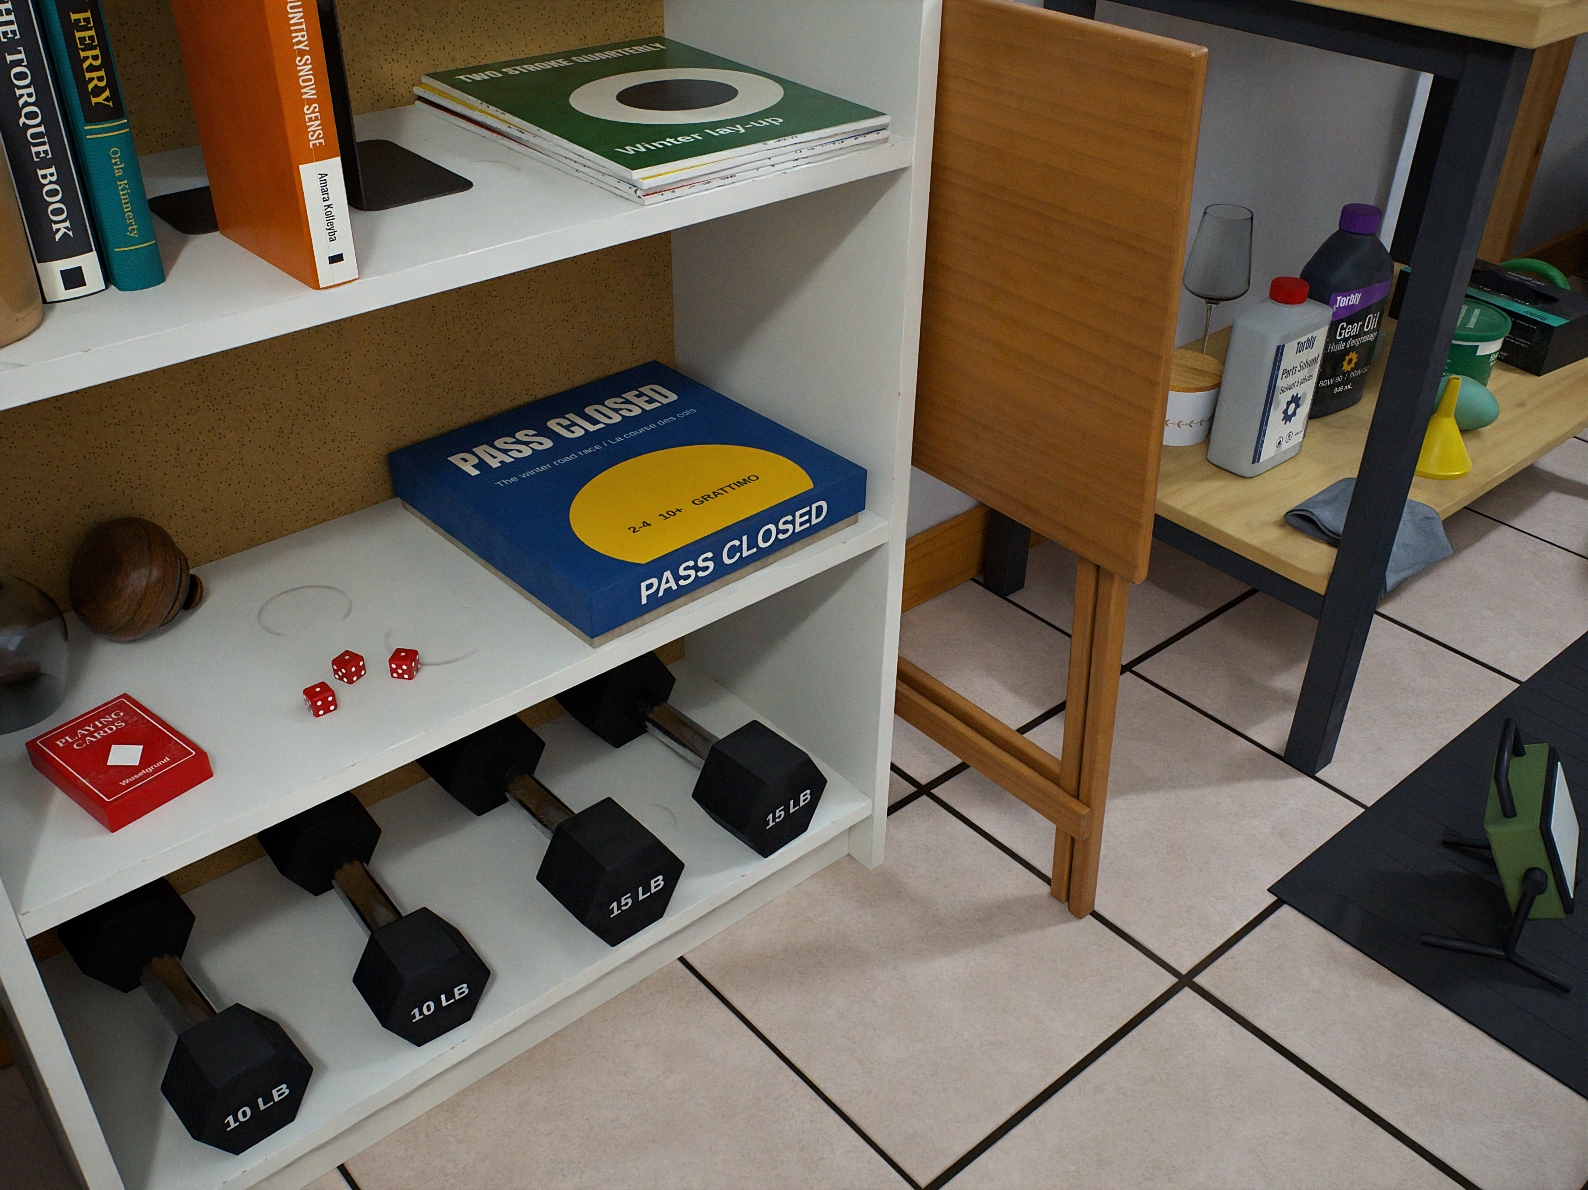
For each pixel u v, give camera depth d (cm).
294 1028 108.3
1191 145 84.7
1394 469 127.8
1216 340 183.9
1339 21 117.9
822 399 115.5
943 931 129.2
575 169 89.8
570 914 118.3
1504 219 225.6
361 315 107.5
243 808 85.9
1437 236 117.4
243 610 102.9
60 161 69.8
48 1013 82.2
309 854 116.8
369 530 112.1
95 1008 109.6
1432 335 120.7
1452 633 169.0
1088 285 94.9
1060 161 92.2
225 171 77.1
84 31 67.2
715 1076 115.9
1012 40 91.0
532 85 99.9
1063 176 92.5
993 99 94.3
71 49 67.3
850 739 129.9
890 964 125.9
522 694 96.2
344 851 116.6
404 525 112.8
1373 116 195.2
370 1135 109.6
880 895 132.7
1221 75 168.3
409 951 105.1
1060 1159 110.2
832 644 126.7
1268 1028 120.8
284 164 71.5
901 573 118.1
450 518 108.3
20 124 67.9
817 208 107.7
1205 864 136.7
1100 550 104.9
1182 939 128.9
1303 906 131.9
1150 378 94.2
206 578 106.2
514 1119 112.3
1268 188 185.6
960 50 94.6
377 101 101.2
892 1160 110.0
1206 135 171.5
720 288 120.6
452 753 124.0
